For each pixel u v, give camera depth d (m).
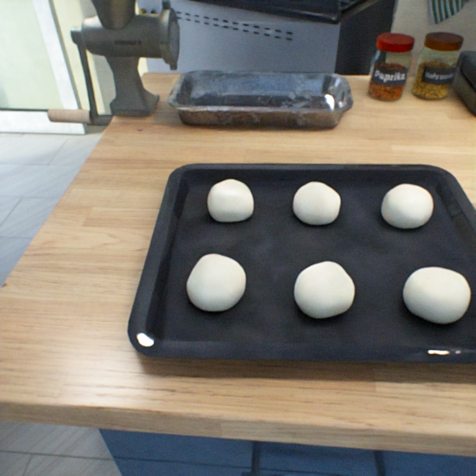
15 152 2.516
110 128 0.769
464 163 0.668
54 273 0.503
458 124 0.763
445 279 0.434
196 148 0.713
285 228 0.556
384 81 0.809
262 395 0.386
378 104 0.828
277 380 0.397
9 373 0.406
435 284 0.431
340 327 0.439
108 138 0.742
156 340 0.405
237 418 0.371
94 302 0.469
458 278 0.435
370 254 0.518
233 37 1.617
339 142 0.721
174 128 0.766
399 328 0.437
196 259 0.516
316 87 0.852
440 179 0.604
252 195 0.611
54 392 0.391
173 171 0.621
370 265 0.504
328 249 0.526
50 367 0.410
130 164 0.679
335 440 0.382
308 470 0.503
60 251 0.531
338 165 0.627
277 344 0.400
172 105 0.744
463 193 0.572
